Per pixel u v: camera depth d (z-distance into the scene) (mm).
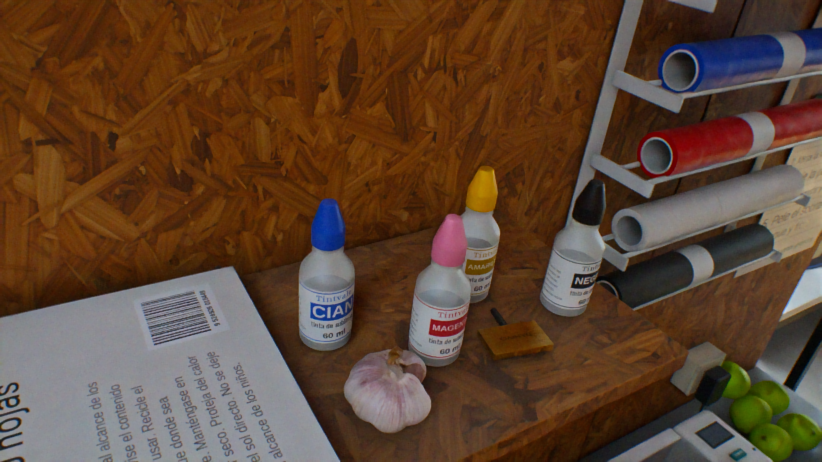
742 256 844
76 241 449
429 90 542
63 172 420
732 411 1194
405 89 529
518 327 492
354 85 502
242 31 434
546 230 731
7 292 442
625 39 628
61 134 408
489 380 453
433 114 558
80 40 386
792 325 2747
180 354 415
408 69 520
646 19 637
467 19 525
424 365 418
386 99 524
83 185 432
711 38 708
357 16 473
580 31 599
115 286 483
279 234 538
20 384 383
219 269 496
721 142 674
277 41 451
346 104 507
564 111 644
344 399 427
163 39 410
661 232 699
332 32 469
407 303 520
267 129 482
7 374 389
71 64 390
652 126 735
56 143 409
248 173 493
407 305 518
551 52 593
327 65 481
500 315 504
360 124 523
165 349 418
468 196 487
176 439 358
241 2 424
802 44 664
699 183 855
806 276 1604
